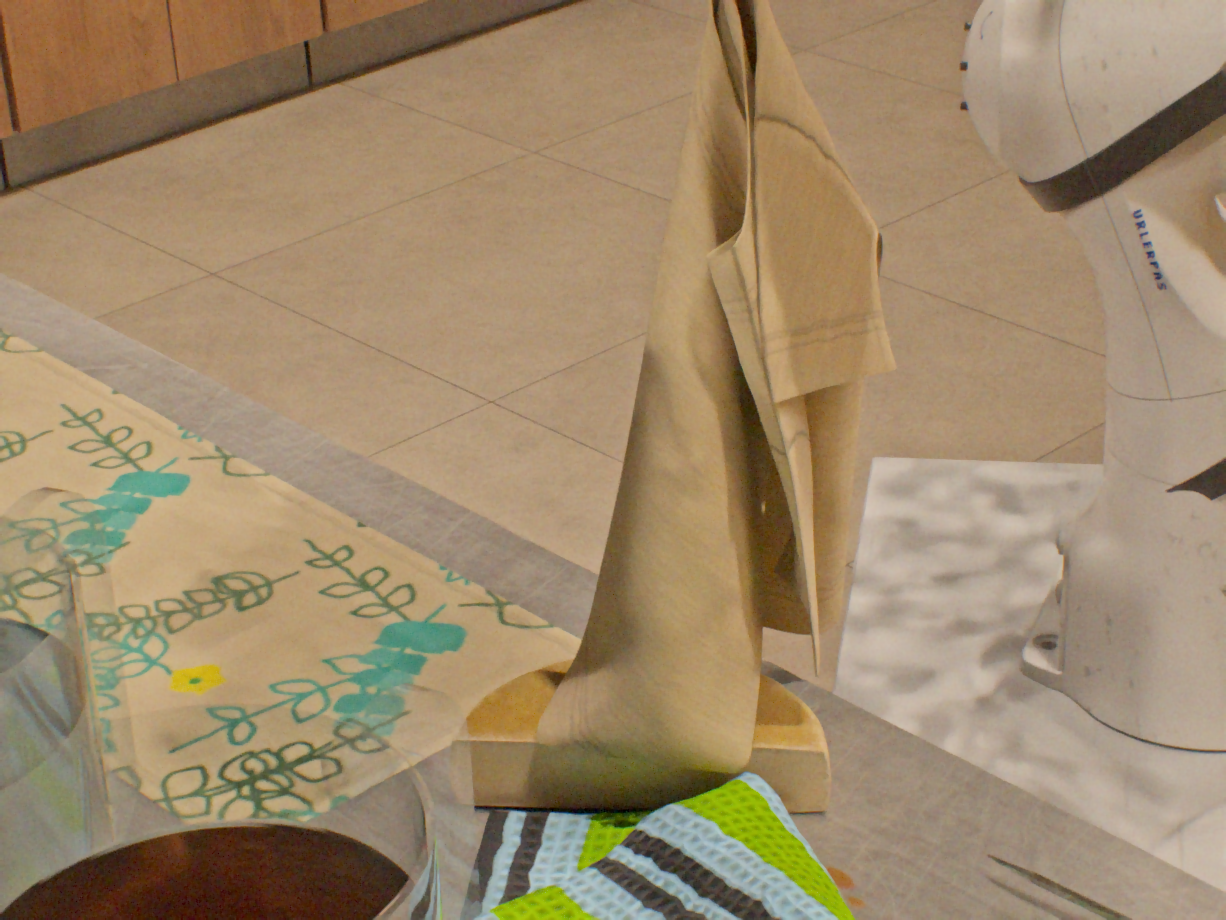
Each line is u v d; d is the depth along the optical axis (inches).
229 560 45.20
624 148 158.86
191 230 150.92
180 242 149.44
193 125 166.04
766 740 37.64
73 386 51.55
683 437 35.85
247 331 138.32
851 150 156.70
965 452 122.42
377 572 44.59
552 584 44.00
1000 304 136.55
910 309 136.57
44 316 54.70
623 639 36.87
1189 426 49.78
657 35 176.95
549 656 41.96
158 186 157.23
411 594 43.88
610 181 154.29
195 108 165.73
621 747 36.90
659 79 169.30
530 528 118.14
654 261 143.70
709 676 36.68
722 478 36.12
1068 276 139.21
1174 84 46.76
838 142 157.95
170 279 144.87
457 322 137.99
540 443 125.38
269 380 132.97
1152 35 46.82
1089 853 36.75
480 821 38.15
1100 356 130.59
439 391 130.88
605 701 37.05
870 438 124.13
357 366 133.89
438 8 176.78
